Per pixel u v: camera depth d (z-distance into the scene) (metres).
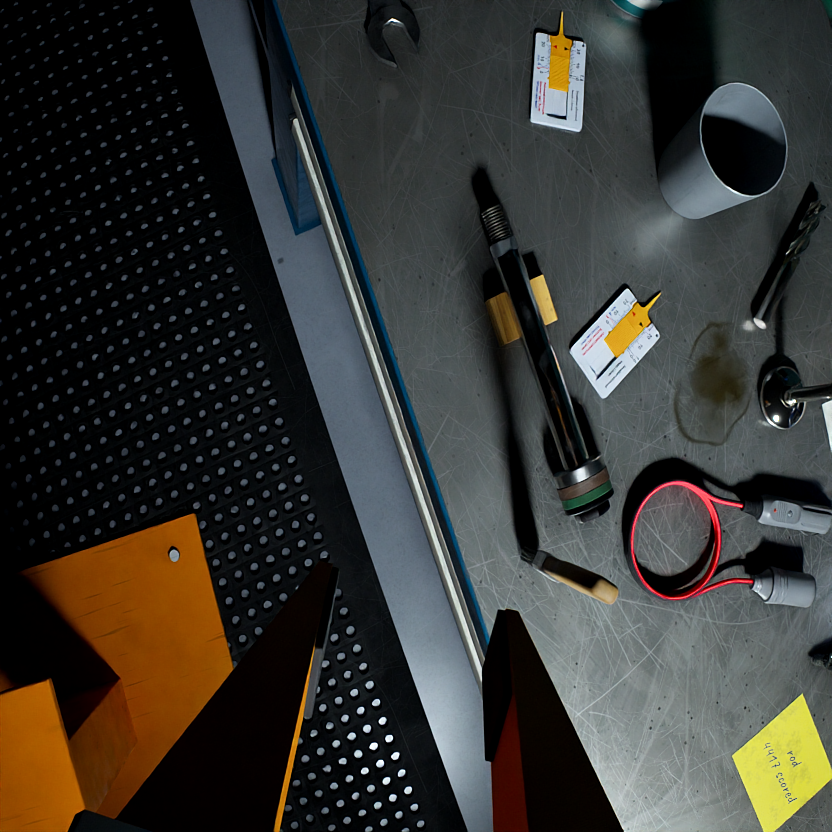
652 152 0.668
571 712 0.644
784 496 0.674
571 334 0.653
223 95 1.514
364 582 1.516
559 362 0.651
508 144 0.652
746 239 0.677
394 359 0.636
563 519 0.648
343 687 1.499
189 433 1.478
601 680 0.648
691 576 0.661
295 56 0.632
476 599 0.638
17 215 1.445
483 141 0.649
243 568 1.483
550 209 0.655
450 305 0.641
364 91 0.638
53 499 1.440
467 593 0.652
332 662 1.498
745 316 0.675
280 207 1.522
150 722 1.437
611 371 0.653
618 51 0.668
